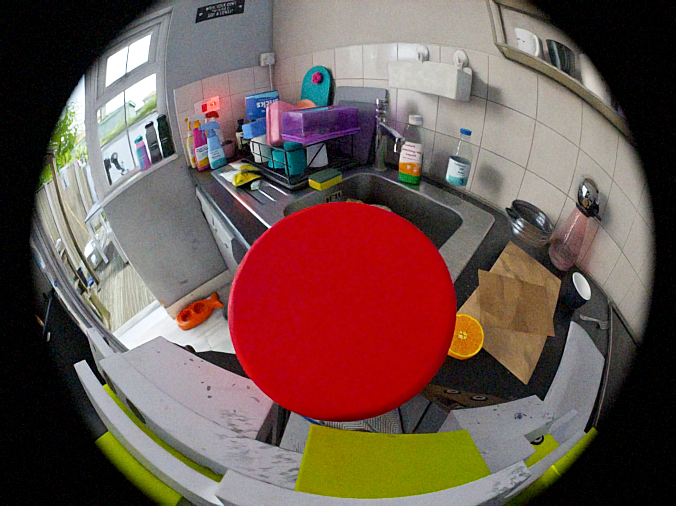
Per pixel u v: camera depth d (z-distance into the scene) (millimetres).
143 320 1240
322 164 710
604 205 240
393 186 692
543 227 407
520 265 412
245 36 710
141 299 1396
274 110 692
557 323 287
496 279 387
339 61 687
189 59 595
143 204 857
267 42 826
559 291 344
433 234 657
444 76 383
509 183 511
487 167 545
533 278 381
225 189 700
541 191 434
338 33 595
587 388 126
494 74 351
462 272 409
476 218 542
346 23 537
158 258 1063
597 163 213
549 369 224
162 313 1316
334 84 781
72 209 1313
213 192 693
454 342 275
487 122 466
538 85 260
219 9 426
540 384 211
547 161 375
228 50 717
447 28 339
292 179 648
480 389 241
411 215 690
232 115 1001
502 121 428
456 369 272
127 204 771
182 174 971
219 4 387
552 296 336
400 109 656
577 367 180
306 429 250
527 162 432
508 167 490
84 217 1881
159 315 1298
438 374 271
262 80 983
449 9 266
